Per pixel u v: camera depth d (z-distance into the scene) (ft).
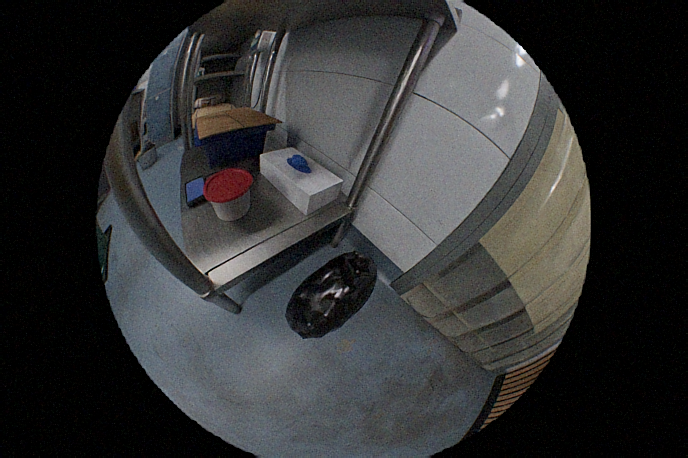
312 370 0.935
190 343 0.585
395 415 0.600
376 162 1.117
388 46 0.667
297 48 1.145
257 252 0.882
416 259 1.438
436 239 1.215
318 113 1.509
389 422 0.522
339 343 1.197
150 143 1.249
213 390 0.353
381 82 0.929
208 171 1.193
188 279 0.422
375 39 0.671
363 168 1.170
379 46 0.707
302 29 0.890
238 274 0.741
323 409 0.633
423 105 0.830
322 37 0.886
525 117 0.287
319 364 0.997
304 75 1.346
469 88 0.517
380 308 1.573
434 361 1.150
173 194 1.505
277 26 0.694
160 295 0.656
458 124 0.729
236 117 1.248
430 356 1.203
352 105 1.209
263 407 0.473
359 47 0.803
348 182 1.660
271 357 0.908
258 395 0.563
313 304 0.914
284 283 1.463
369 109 1.128
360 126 1.269
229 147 1.241
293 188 1.158
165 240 0.280
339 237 1.784
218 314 0.964
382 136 0.957
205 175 1.143
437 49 0.460
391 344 1.285
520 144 0.415
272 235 1.003
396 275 1.710
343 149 1.516
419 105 0.850
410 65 0.556
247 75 2.043
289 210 1.205
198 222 0.822
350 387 0.871
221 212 0.854
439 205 1.093
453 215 1.034
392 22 0.450
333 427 0.461
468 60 0.364
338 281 1.014
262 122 1.227
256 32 1.083
